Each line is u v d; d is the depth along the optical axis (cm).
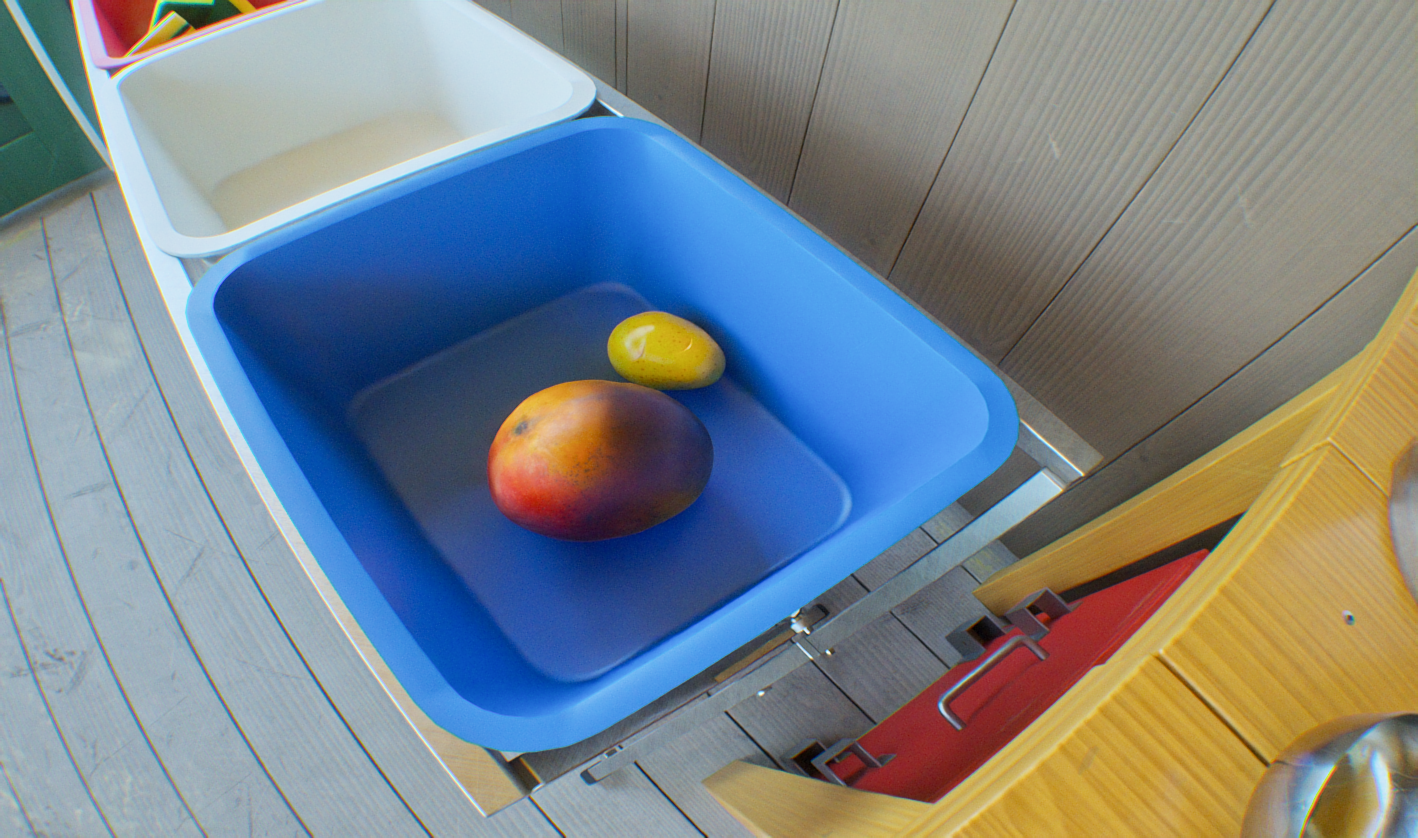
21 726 79.4
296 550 32.7
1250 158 46.9
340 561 32.1
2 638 86.5
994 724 56.8
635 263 61.7
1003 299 79.0
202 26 74.0
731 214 48.5
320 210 45.0
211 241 42.9
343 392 55.2
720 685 94.4
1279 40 39.0
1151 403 70.1
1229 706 19.4
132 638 90.0
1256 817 15.3
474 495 52.9
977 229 75.6
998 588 96.5
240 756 82.9
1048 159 62.7
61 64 112.4
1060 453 38.4
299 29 63.8
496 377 58.8
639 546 51.6
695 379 53.2
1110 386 73.6
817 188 92.3
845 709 93.3
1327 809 17.0
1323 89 38.7
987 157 68.2
